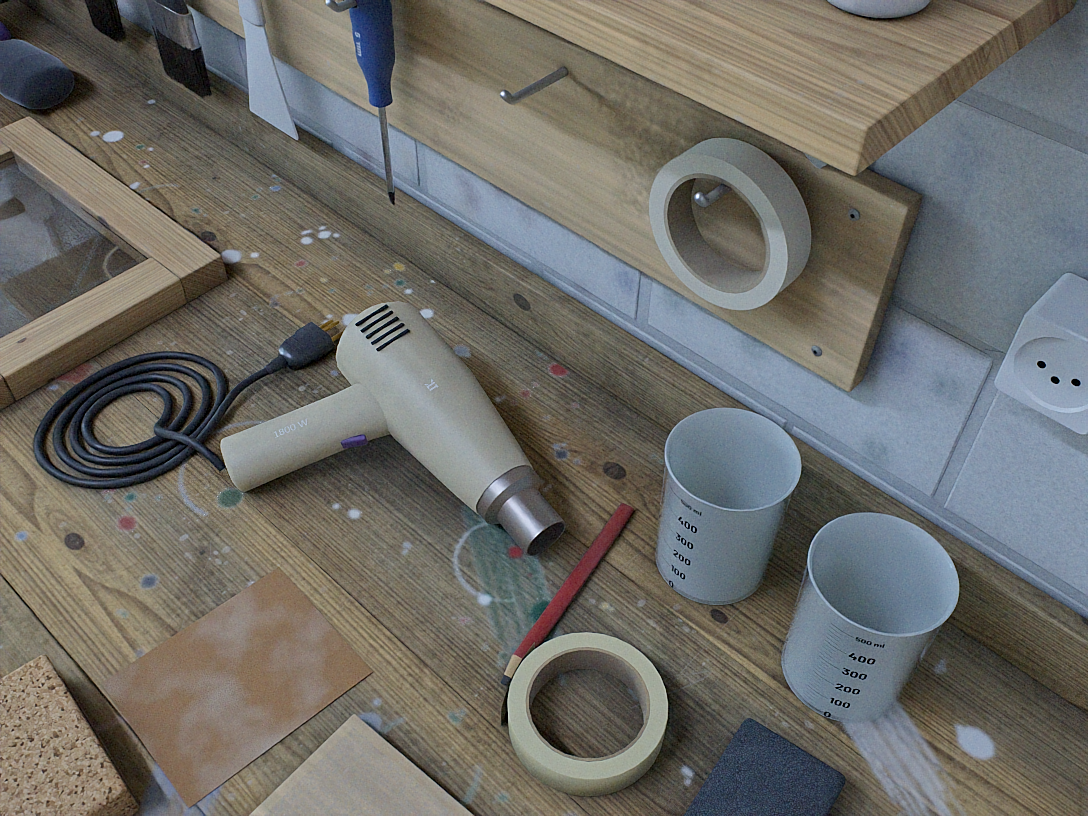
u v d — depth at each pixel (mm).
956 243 612
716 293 692
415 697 714
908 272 647
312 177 1071
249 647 737
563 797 668
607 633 748
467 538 802
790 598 769
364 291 992
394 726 699
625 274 838
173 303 965
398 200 988
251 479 810
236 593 767
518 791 671
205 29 1105
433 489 834
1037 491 667
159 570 780
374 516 815
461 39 790
